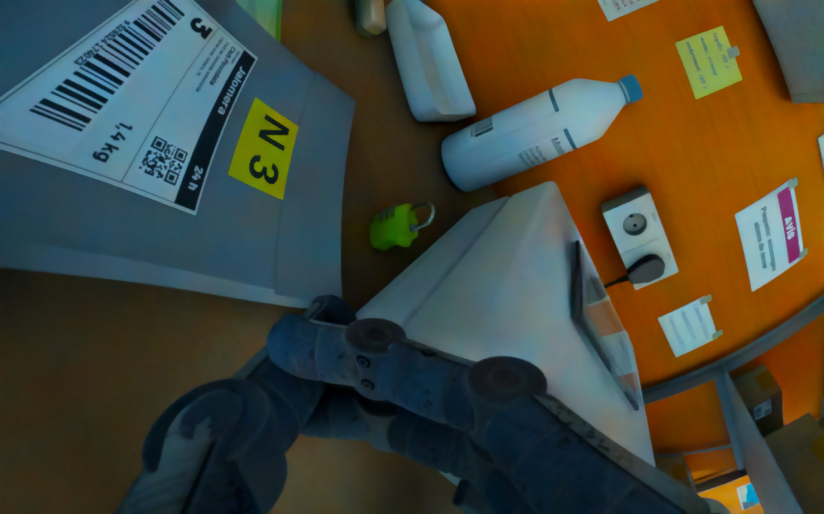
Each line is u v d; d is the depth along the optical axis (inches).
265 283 2.84
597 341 6.33
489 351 3.19
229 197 2.85
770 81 17.47
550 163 18.77
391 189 9.09
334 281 4.39
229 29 3.60
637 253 16.51
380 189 8.53
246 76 3.95
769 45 17.48
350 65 9.26
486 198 16.69
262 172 3.80
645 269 15.65
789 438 7.68
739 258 17.47
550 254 7.37
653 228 16.45
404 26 12.50
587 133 13.12
